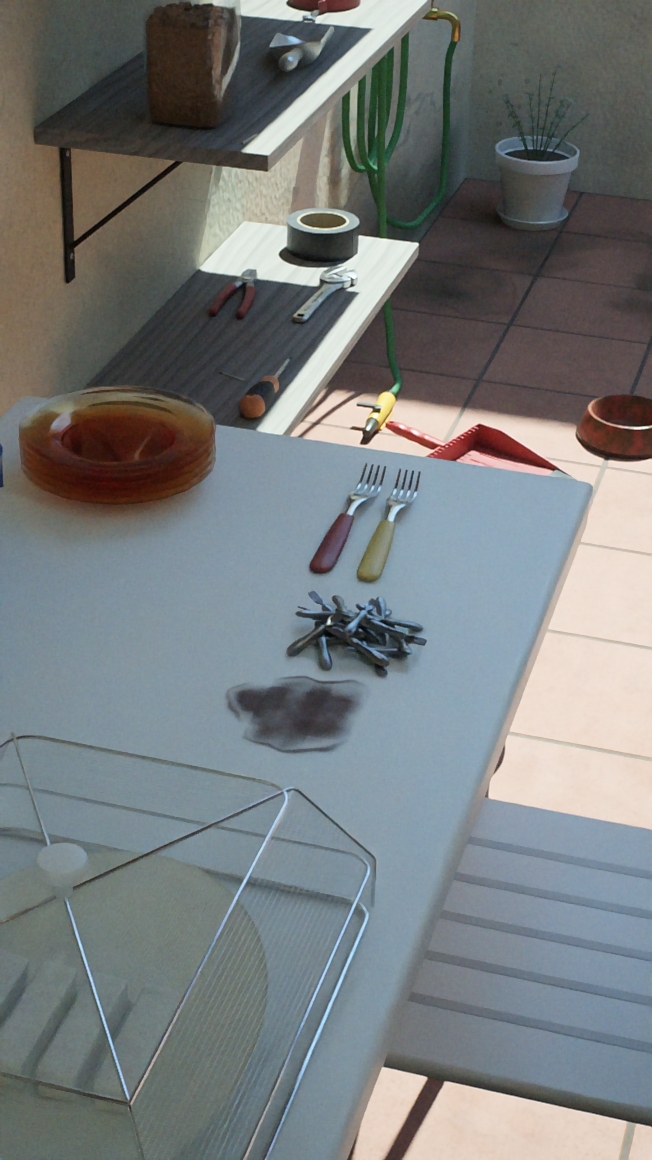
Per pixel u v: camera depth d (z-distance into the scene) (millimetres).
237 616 1741
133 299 2851
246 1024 1179
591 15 4762
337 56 2714
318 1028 1287
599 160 4927
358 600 1770
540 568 1829
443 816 1499
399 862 1450
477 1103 2259
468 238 4669
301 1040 1287
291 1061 1270
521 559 1842
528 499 1946
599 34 4778
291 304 2986
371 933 1380
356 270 3113
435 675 1668
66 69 2480
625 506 3526
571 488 1969
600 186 4958
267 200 3409
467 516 1912
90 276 2675
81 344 2684
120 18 2625
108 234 2713
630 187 4938
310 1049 1272
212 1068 1135
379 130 3745
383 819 1494
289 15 2897
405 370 4009
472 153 5011
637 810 2750
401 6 2960
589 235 4713
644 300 4366
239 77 2614
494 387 3947
